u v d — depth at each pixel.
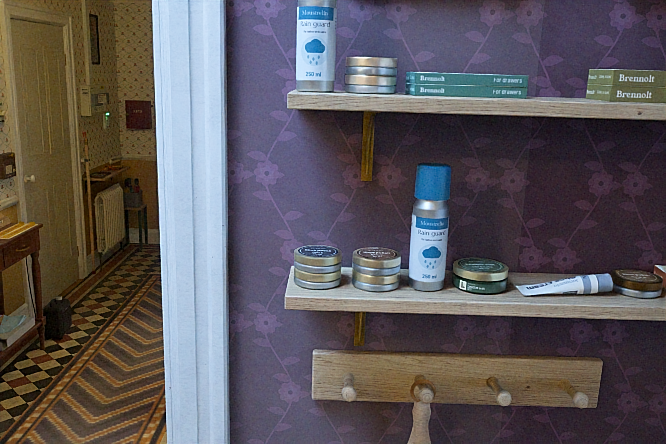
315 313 1.087
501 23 0.975
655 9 0.969
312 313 1.087
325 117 1.009
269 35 0.980
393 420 1.134
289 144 1.019
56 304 4.219
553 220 1.047
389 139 1.017
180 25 0.956
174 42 0.962
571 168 1.027
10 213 4.181
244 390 1.121
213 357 1.078
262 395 1.123
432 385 1.057
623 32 0.977
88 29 5.332
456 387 1.100
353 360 1.089
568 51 0.984
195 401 1.103
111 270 5.651
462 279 0.961
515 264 1.065
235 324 1.092
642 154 1.021
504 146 1.019
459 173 1.029
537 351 1.102
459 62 0.988
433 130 1.013
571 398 1.104
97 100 5.350
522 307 0.925
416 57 0.987
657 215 1.044
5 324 3.784
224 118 0.987
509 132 1.013
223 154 0.998
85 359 3.929
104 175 5.434
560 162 1.024
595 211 1.043
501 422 1.134
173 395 1.113
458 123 1.010
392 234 1.054
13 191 4.209
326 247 0.994
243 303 1.083
